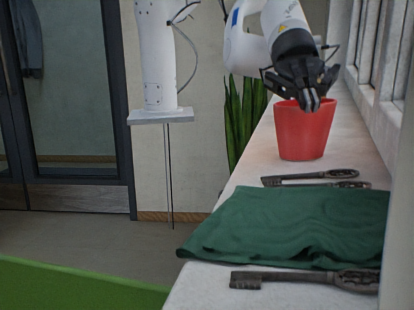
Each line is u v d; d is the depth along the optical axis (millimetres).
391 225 320
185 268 551
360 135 1116
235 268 543
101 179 3538
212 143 3156
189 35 2959
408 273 265
